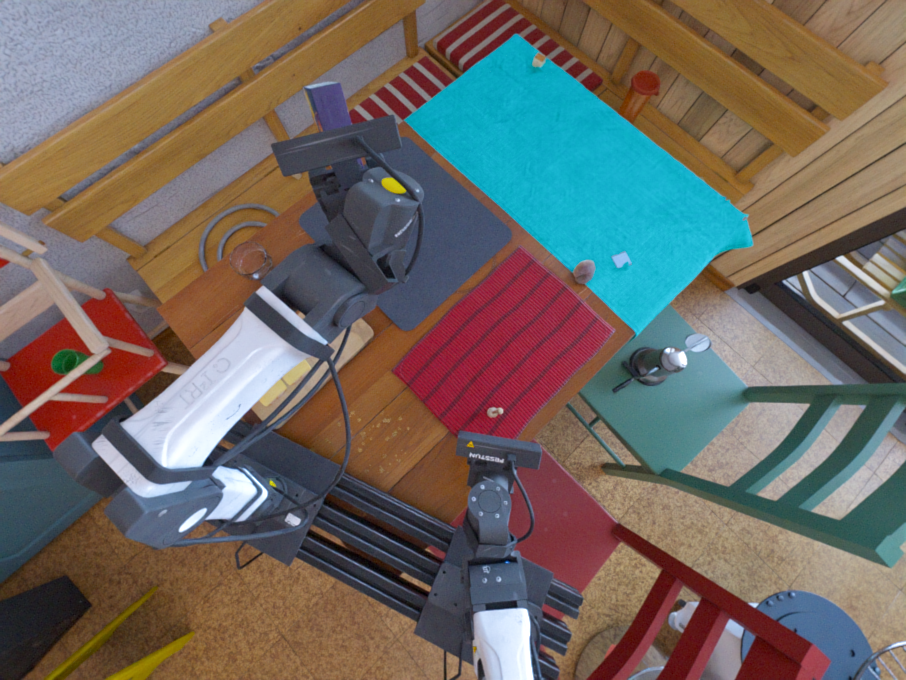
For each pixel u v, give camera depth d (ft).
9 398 3.411
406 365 2.619
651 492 4.745
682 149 4.186
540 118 3.127
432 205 2.919
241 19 2.903
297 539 2.224
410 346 2.662
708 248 2.848
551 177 2.992
